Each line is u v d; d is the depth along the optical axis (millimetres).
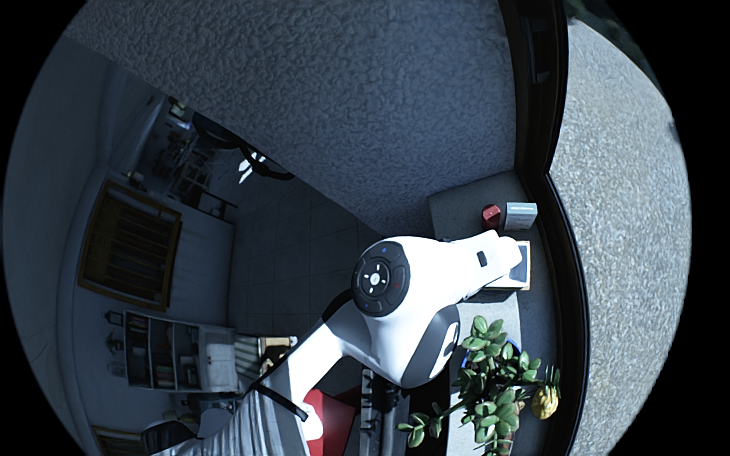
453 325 200
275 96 273
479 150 381
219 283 2578
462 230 463
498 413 109
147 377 1158
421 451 489
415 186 510
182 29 132
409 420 432
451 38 184
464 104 284
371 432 337
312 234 2045
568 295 262
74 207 922
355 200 559
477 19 146
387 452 324
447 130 342
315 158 410
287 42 196
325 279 1796
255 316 2156
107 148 1207
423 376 182
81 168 861
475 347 168
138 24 87
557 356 235
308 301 1820
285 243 2226
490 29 153
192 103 249
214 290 2481
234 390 1896
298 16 164
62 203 630
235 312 2400
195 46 165
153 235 2548
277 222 2424
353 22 177
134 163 4242
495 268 234
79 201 1002
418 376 182
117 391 832
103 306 1124
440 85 258
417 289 172
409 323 181
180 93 224
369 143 380
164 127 4703
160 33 120
